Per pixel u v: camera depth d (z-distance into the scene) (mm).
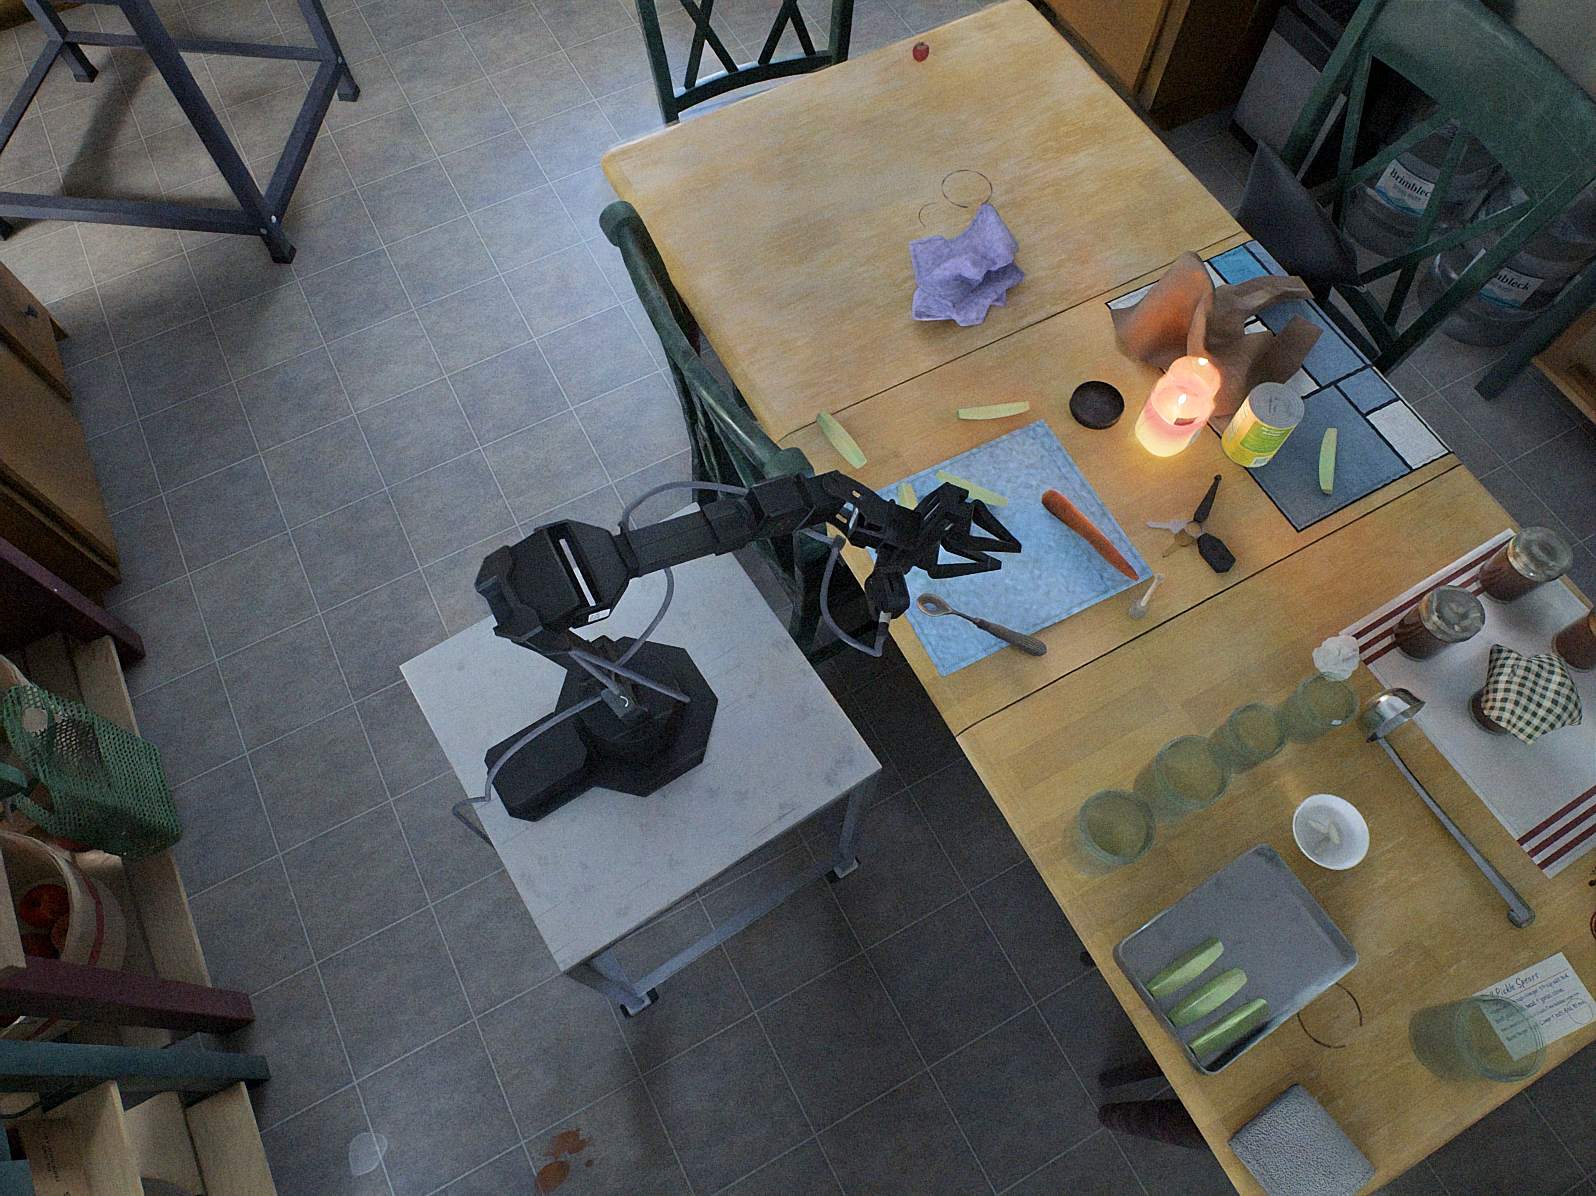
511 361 2542
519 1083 1883
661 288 1510
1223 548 1464
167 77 2178
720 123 1820
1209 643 1417
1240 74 2808
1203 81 2753
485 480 2403
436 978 1957
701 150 1793
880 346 1621
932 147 1796
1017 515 1493
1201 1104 1187
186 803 2093
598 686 1206
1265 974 1239
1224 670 1401
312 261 2674
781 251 1700
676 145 1798
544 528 999
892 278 1677
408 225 2723
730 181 1763
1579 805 1323
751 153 1790
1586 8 2287
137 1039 1792
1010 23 1927
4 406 1960
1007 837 2067
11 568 1836
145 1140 1737
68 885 1687
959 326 1637
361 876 2035
